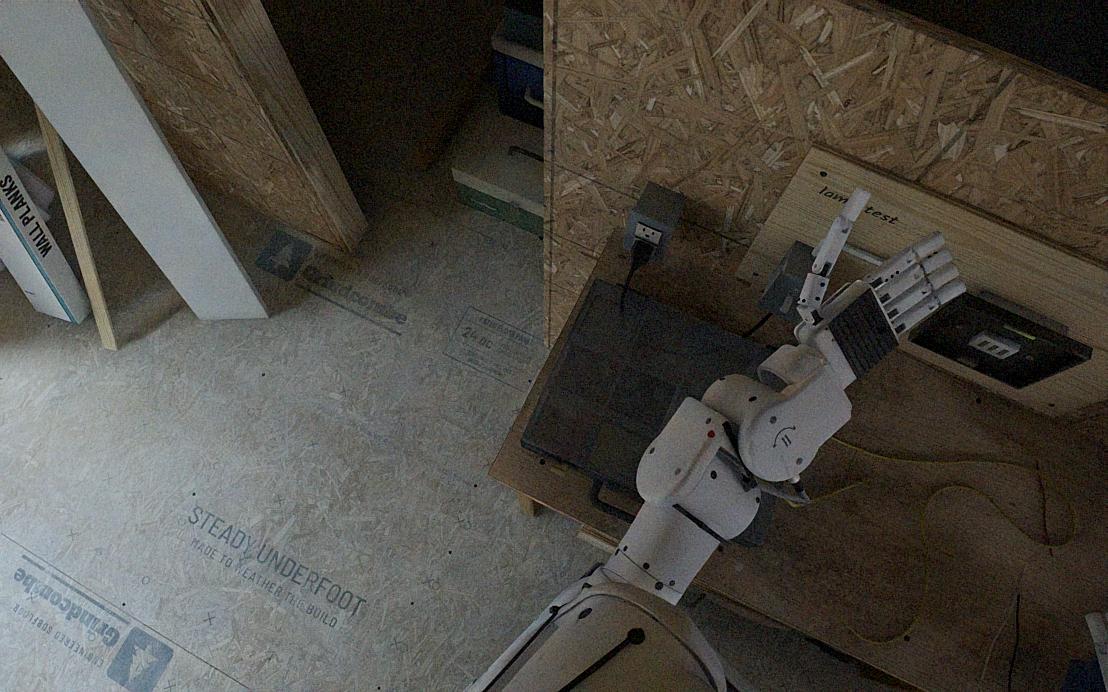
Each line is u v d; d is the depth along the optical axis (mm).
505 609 1540
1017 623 860
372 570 1565
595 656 376
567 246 1180
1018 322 734
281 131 1333
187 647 1506
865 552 892
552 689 363
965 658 849
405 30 2072
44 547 1572
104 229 1847
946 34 537
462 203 1873
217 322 1760
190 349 1736
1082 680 810
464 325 1762
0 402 1686
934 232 665
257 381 1710
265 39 1173
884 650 852
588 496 915
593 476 900
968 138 609
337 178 1595
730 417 641
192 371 1717
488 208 1830
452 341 1747
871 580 880
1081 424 925
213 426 1671
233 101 1283
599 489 898
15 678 1477
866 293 659
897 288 676
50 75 1119
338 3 2107
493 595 1549
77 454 1645
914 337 843
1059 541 896
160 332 1751
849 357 670
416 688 1484
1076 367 802
